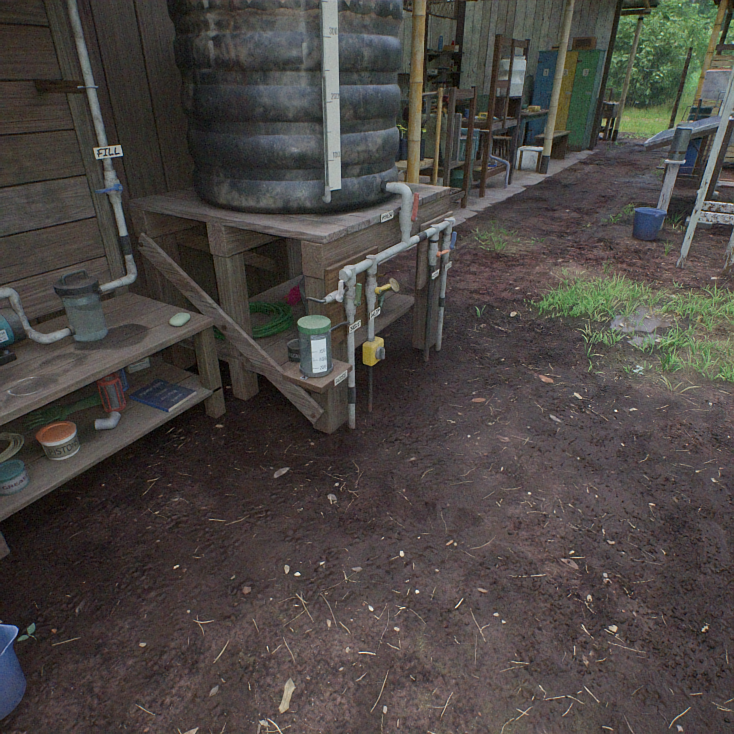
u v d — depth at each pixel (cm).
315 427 209.5
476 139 577.9
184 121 231.3
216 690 121.0
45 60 173.5
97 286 174.7
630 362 259.8
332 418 204.5
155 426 189.7
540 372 250.9
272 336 234.3
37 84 171.9
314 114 174.9
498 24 990.6
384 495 177.2
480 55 1029.3
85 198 196.7
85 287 170.4
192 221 232.7
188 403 201.2
